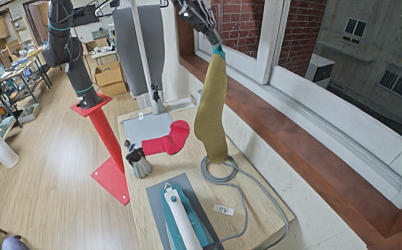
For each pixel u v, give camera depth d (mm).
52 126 2057
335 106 391
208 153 573
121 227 1106
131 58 848
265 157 526
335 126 412
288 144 411
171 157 640
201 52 926
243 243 400
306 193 395
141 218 459
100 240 1020
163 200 430
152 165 612
